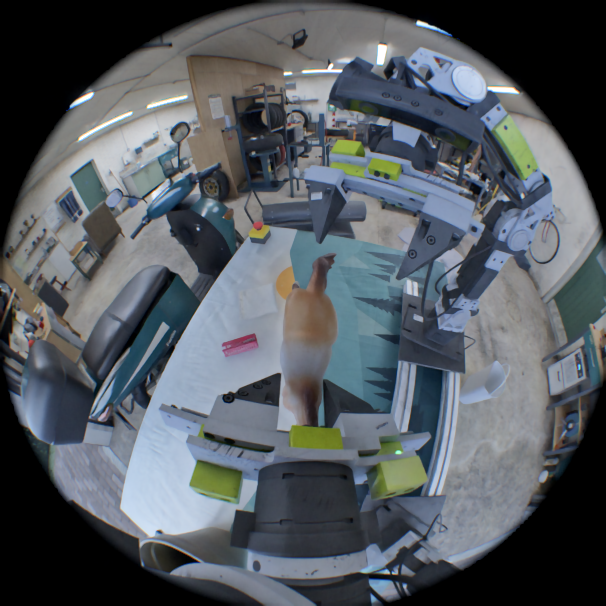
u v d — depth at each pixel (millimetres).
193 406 451
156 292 764
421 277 666
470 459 769
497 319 1357
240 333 575
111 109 928
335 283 663
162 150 3900
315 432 93
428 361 448
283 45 993
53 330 624
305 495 61
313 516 51
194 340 565
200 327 591
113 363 547
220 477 79
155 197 712
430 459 339
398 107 85
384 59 1294
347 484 71
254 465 82
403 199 153
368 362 508
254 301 632
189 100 3400
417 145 127
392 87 77
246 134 2609
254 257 755
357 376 489
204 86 1257
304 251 758
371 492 77
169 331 841
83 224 1590
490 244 205
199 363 523
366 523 56
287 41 912
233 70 1415
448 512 566
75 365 452
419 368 484
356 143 156
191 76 992
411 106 80
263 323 590
